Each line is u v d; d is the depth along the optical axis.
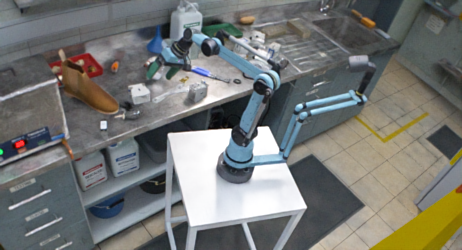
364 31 2.617
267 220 2.358
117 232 2.035
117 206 1.905
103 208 1.837
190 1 1.765
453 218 1.458
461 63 3.685
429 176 3.061
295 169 2.702
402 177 2.956
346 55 2.204
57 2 1.333
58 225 1.513
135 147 1.650
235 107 2.559
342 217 2.523
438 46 3.842
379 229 2.542
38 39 1.396
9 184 1.134
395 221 2.628
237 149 1.299
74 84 1.356
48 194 1.336
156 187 2.056
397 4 3.383
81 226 1.639
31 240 1.451
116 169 1.678
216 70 1.763
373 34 2.572
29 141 1.149
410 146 3.262
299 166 2.732
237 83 1.728
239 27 2.104
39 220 1.402
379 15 3.597
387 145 3.177
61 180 1.334
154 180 1.981
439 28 3.728
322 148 2.929
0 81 0.997
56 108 1.137
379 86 3.814
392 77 4.035
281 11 2.319
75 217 1.560
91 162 1.537
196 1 1.790
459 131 3.691
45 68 1.078
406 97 3.824
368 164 2.948
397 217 2.658
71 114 1.368
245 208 1.351
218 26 2.018
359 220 2.549
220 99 1.630
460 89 3.874
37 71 1.059
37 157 1.207
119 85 1.536
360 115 3.363
